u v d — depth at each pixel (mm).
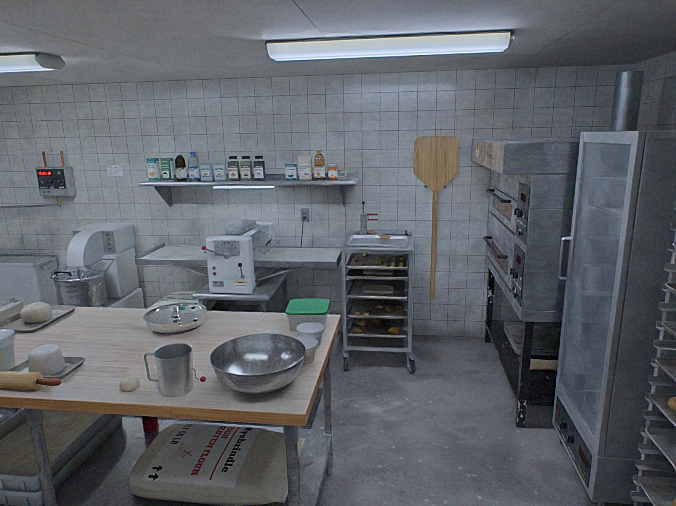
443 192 4064
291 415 1607
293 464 1713
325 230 4280
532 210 2671
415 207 4125
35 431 1833
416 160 4004
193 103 4163
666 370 1785
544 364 3345
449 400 3320
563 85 3746
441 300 4293
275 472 2119
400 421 3090
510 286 3112
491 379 3589
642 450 1974
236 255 3623
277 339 1927
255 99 4085
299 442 2363
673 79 3100
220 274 3679
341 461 2725
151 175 4133
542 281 2758
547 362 3373
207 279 4547
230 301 4460
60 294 3897
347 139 4064
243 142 4187
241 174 4040
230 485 2017
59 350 1926
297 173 4179
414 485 2528
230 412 1636
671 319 1846
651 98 3375
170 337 2234
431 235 4165
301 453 2408
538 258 2730
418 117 3945
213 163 4268
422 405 3266
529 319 2822
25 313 2403
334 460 2734
